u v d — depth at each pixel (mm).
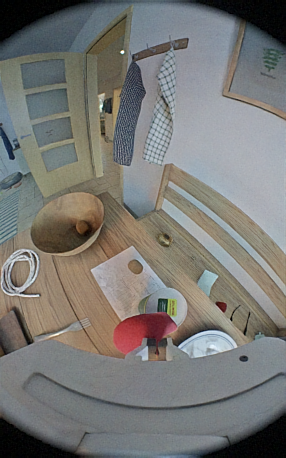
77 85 747
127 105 574
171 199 797
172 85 319
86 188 1833
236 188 451
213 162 482
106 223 463
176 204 782
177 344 236
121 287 322
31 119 743
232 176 440
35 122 797
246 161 352
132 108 598
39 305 244
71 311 258
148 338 94
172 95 359
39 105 683
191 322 269
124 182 1295
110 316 268
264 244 392
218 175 497
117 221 475
